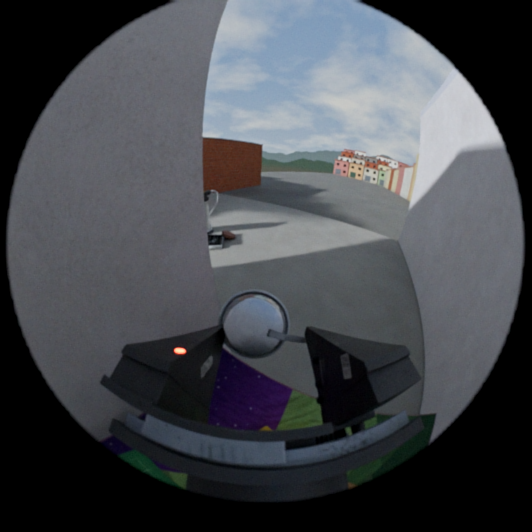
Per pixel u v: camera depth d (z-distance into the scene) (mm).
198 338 77
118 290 131
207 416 54
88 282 94
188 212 197
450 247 896
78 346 68
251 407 182
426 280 1276
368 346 55
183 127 141
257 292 158
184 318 241
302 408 179
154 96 91
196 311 264
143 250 154
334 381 58
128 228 131
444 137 835
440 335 631
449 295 730
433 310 913
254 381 232
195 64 98
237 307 111
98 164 79
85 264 90
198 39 69
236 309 110
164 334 206
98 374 84
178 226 190
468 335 291
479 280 364
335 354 65
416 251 1810
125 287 140
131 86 62
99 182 87
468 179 540
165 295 197
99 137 67
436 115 840
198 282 252
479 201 413
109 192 100
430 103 863
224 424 144
